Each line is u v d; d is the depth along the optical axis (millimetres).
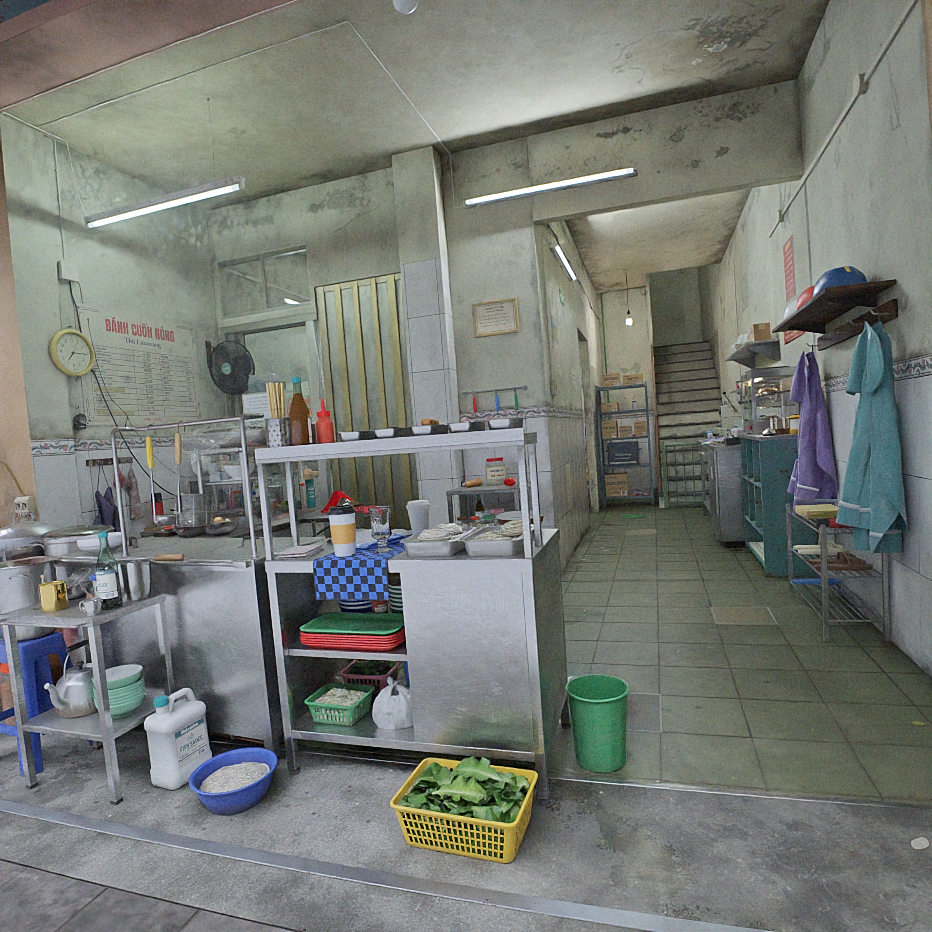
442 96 3581
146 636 2196
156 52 2951
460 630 1751
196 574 2076
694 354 10046
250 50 3011
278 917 1359
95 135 3665
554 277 5013
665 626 3156
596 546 5430
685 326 11536
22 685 1975
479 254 4321
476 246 4323
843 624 2958
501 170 4226
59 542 2520
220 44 2944
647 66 3413
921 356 2225
